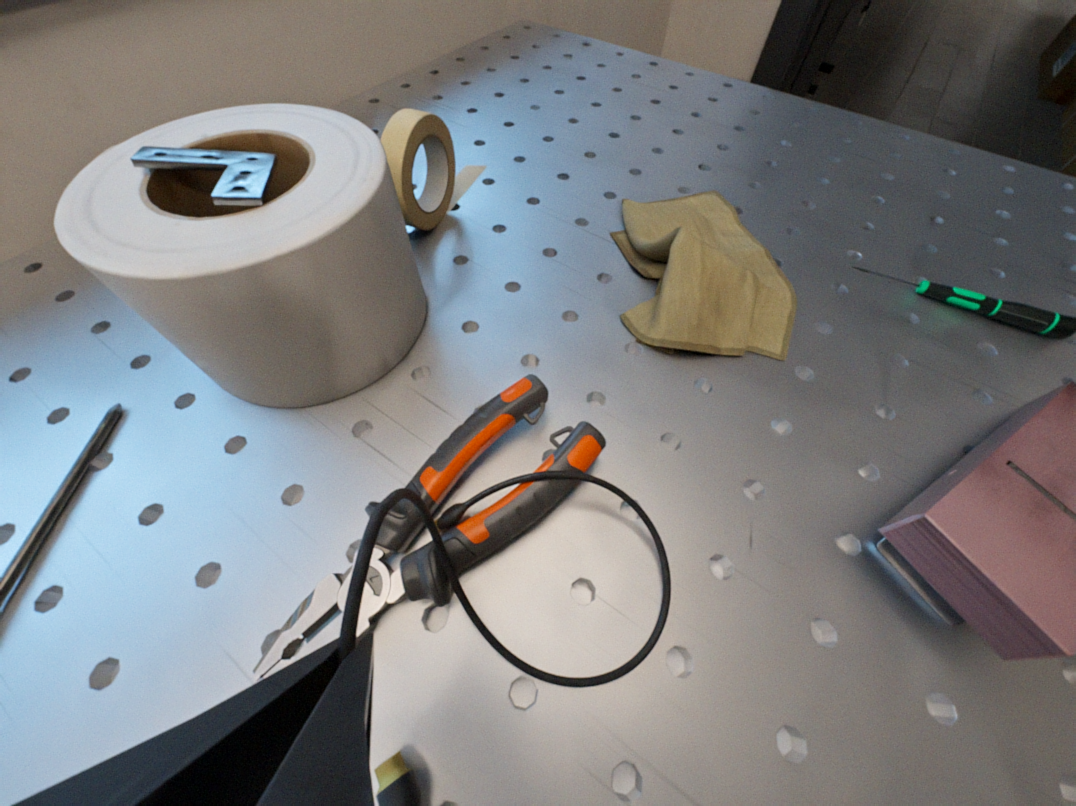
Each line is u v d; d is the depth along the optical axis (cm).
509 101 48.3
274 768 7.9
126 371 26.8
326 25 46.4
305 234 18.3
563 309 30.7
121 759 6.2
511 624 19.7
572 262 33.5
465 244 34.4
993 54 275.3
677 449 24.8
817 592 20.7
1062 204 39.9
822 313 31.1
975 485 18.9
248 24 40.9
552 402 26.3
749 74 107.9
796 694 18.4
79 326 28.7
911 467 24.5
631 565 21.2
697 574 21.0
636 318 30.0
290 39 44.3
